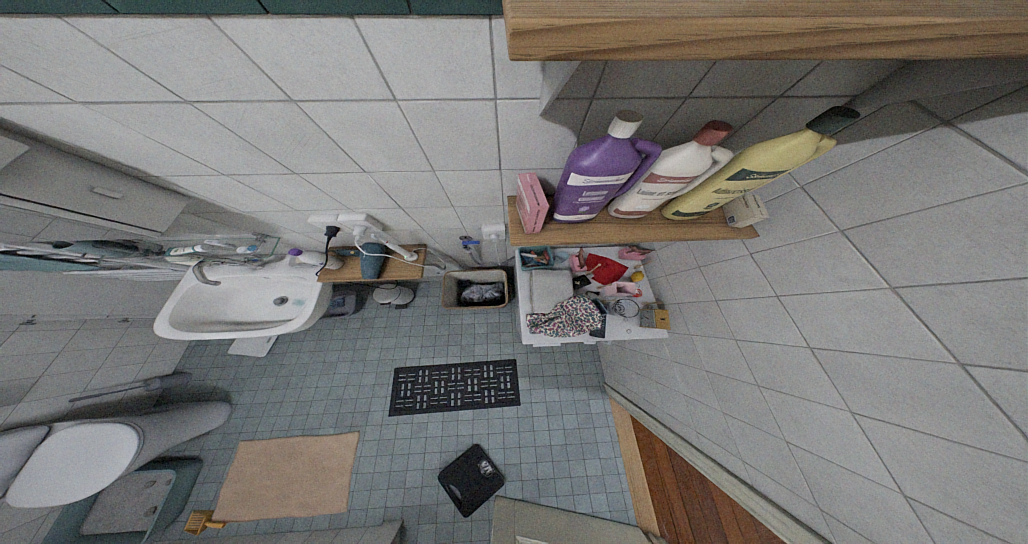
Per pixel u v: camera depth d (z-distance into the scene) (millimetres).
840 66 276
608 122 344
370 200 539
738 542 1112
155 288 1144
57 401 1058
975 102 271
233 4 199
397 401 1366
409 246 853
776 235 478
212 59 243
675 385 806
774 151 309
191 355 1469
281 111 305
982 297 274
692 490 1198
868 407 367
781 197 466
